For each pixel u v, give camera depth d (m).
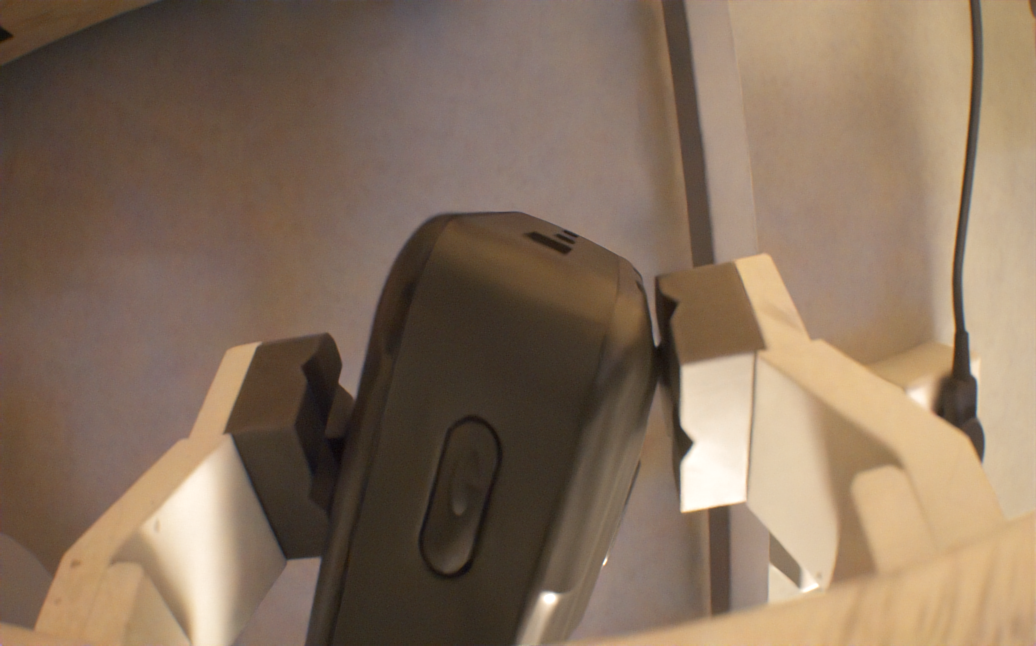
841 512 0.059
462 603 0.065
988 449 0.394
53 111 0.263
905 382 0.317
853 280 0.351
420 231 0.068
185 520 0.067
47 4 0.203
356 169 0.296
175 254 0.283
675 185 0.324
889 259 0.356
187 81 0.277
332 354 0.086
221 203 0.285
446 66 0.299
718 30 0.271
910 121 0.351
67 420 0.279
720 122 0.275
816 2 0.331
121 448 0.286
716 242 0.280
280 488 0.076
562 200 0.314
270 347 0.083
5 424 0.271
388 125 0.296
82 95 0.266
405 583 0.066
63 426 0.278
